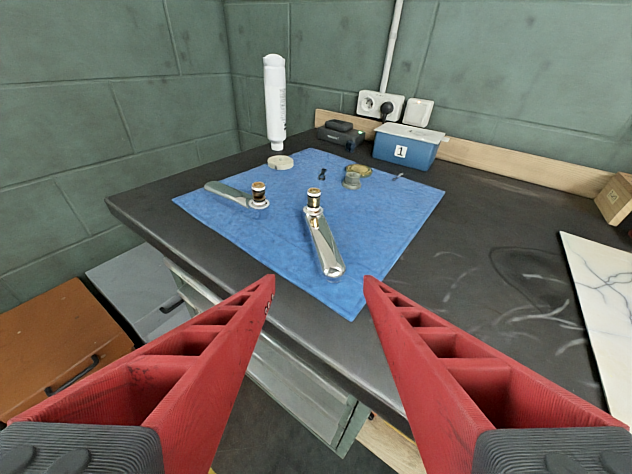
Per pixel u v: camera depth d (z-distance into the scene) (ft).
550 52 1.813
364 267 1.162
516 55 1.923
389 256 1.237
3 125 2.050
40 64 2.096
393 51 2.379
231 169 1.989
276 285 1.064
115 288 2.668
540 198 1.945
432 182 2.047
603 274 1.231
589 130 1.889
